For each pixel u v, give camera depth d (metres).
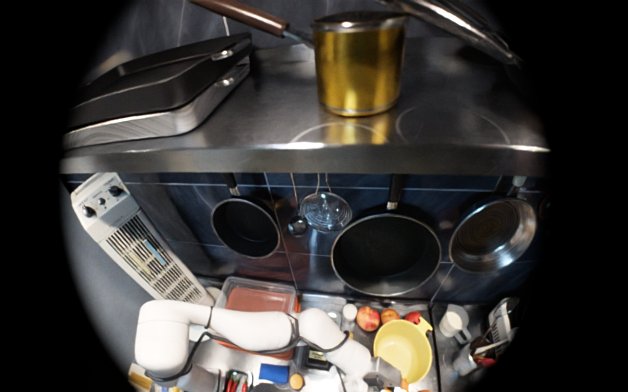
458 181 0.505
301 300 1.022
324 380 0.785
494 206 0.452
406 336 0.750
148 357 0.291
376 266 0.628
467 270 0.510
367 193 0.577
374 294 0.622
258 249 0.640
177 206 0.760
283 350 0.435
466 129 0.185
